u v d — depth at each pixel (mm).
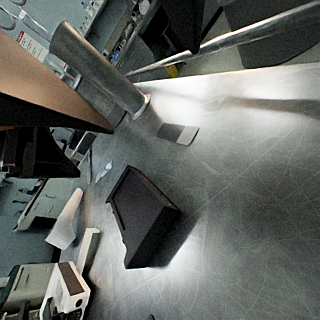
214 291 82
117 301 131
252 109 115
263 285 70
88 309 156
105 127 75
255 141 102
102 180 300
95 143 525
